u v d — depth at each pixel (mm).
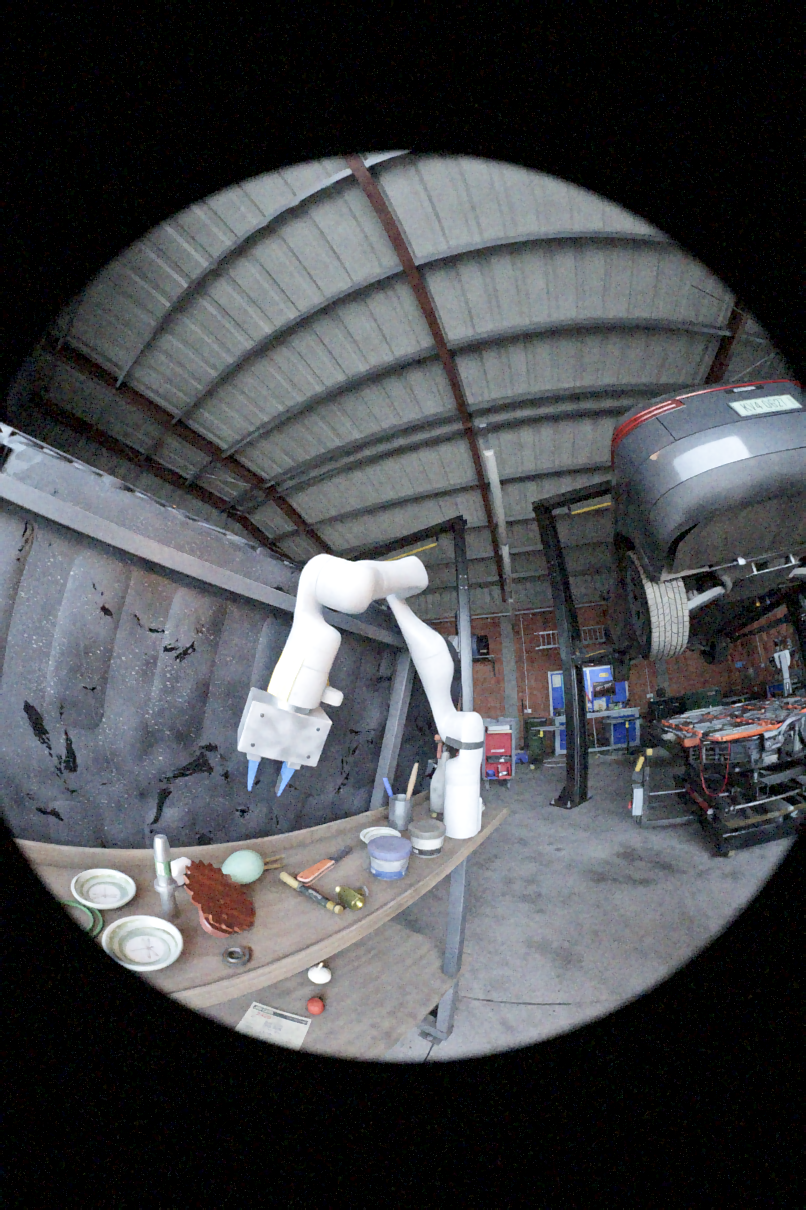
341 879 362
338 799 646
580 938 590
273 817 497
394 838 450
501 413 3553
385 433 3894
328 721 361
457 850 488
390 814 632
